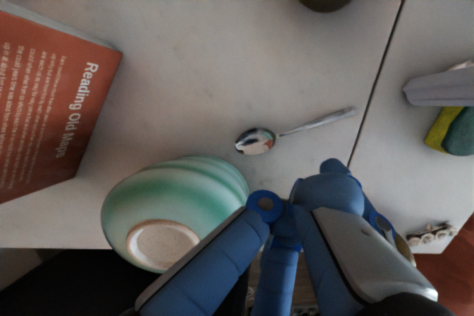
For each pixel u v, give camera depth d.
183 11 0.120
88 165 0.159
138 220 0.109
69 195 0.169
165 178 0.113
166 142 0.158
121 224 0.109
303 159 0.184
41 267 0.350
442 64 0.159
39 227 0.180
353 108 0.163
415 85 0.148
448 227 0.258
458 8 0.141
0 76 0.081
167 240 0.119
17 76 0.086
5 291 0.308
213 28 0.127
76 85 0.112
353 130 0.176
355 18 0.135
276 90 0.151
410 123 0.181
